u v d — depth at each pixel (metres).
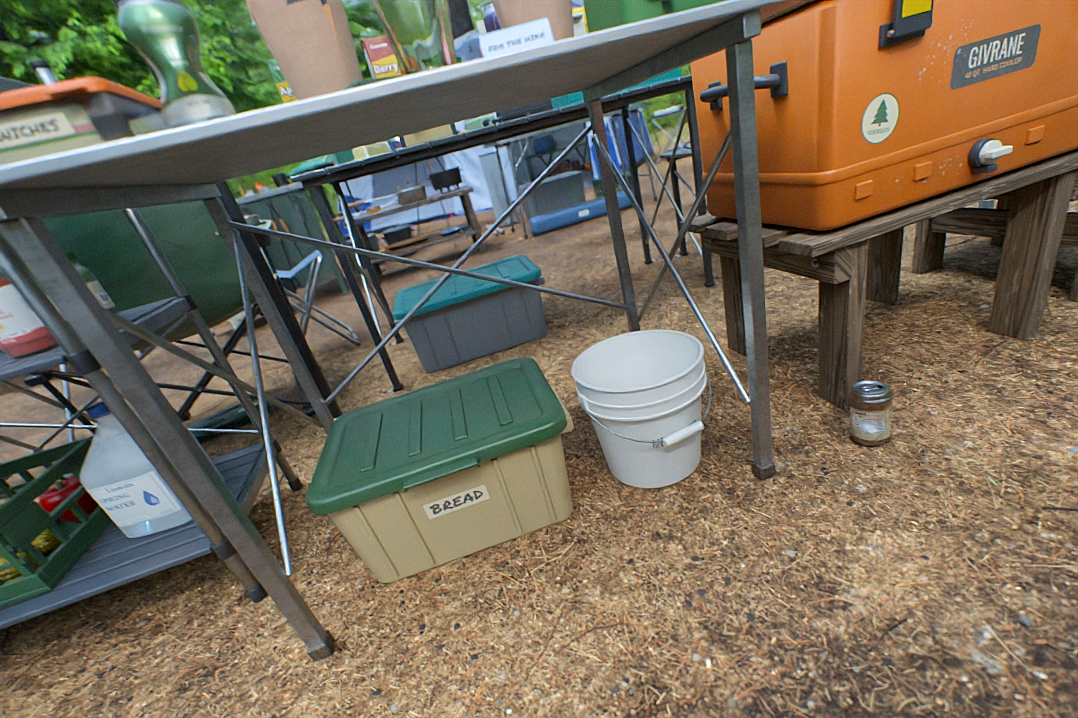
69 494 0.999
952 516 0.744
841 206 0.831
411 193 3.375
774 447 0.979
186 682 0.806
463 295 1.653
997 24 0.779
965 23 0.764
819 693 0.576
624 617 0.724
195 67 0.508
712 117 1.023
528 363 1.051
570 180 4.399
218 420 1.743
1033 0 0.781
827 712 0.558
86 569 0.898
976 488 0.779
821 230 0.863
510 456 0.833
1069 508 0.709
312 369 1.315
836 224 0.844
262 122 0.483
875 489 0.825
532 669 0.686
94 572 0.883
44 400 1.659
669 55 0.744
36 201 0.509
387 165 1.432
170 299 1.021
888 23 0.724
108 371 0.552
